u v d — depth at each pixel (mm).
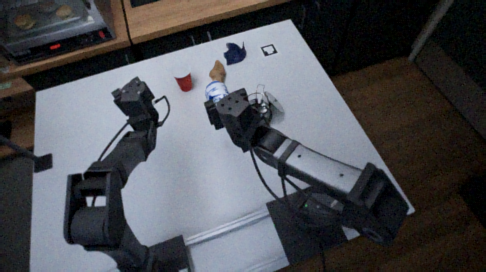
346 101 2153
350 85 2228
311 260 1615
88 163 981
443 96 2146
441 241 1638
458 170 1849
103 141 1023
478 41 1752
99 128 1051
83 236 453
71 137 1036
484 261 1579
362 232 495
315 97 1086
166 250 806
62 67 1332
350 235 833
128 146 611
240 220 847
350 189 457
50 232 868
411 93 2170
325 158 520
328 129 1014
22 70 1247
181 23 1294
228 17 1355
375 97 2163
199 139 1013
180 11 1338
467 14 1763
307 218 693
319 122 1030
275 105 992
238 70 1167
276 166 575
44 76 1337
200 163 966
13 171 1962
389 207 469
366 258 1609
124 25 1364
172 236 850
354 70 2303
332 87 1107
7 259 1675
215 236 846
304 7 1501
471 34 1780
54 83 1391
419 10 1879
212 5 1351
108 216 456
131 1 1385
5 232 1754
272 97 1039
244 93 704
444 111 2079
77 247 843
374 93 2182
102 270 791
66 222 455
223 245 833
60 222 882
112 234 466
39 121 1078
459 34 1855
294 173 537
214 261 812
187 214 882
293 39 1246
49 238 859
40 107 1111
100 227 452
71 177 469
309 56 1192
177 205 897
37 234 866
